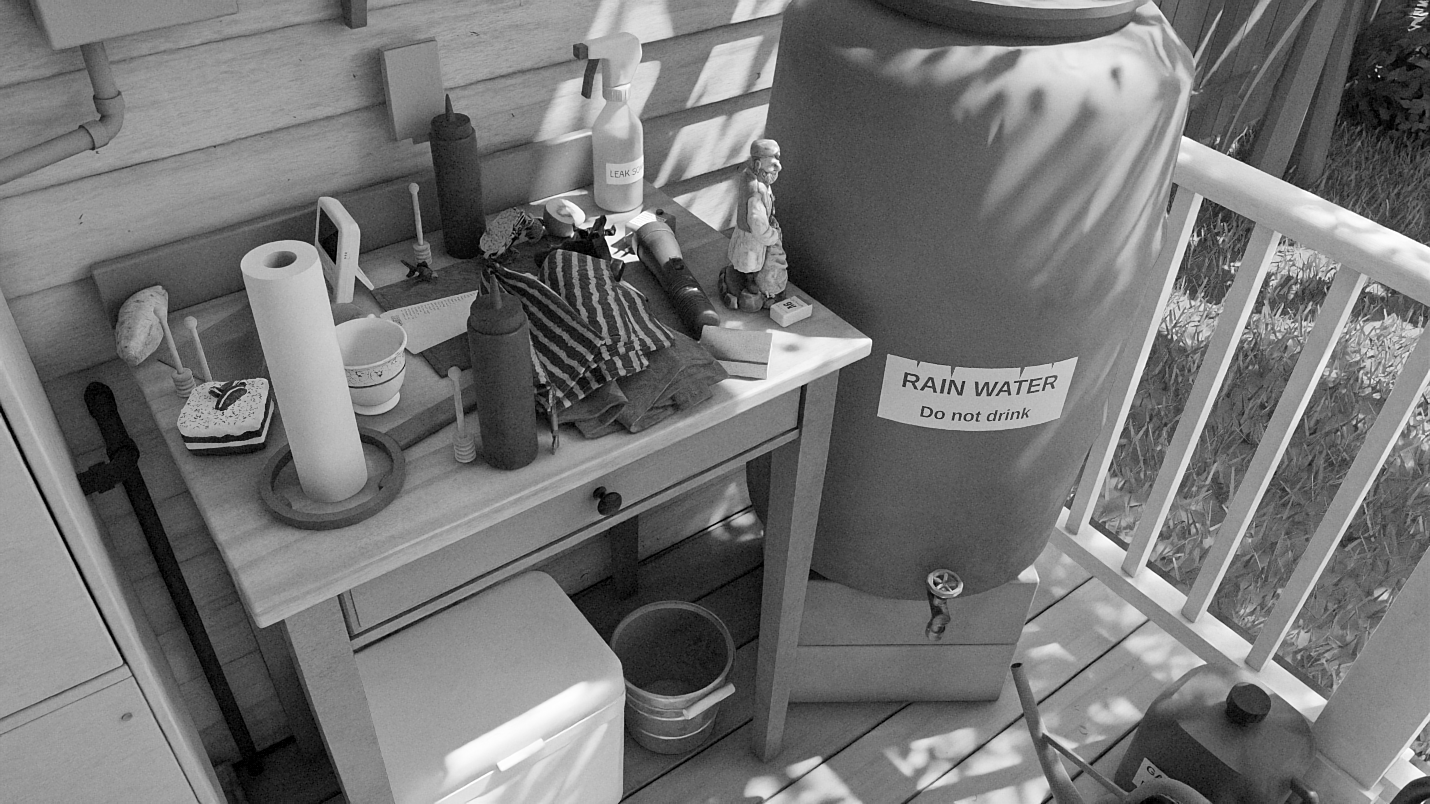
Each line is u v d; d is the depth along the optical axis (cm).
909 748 180.5
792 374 118.8
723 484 216.4
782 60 131.5
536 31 136.8
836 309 133.4
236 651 160.5
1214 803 155.3
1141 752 165.0
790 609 153.0
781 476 137.9
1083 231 121.7
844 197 125.5
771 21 160.3
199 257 122.0
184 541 144.7
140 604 138.8
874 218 124.1
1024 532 155.6
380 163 133.3
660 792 172.5
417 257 132.4
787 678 164.8
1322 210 142.0
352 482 100.4
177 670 155.6
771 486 140.9
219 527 97.3
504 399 99.0
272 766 172.8
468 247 133.7
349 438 97.9
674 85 155.0
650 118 155.0
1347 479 151.8
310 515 97.3
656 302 128.8
